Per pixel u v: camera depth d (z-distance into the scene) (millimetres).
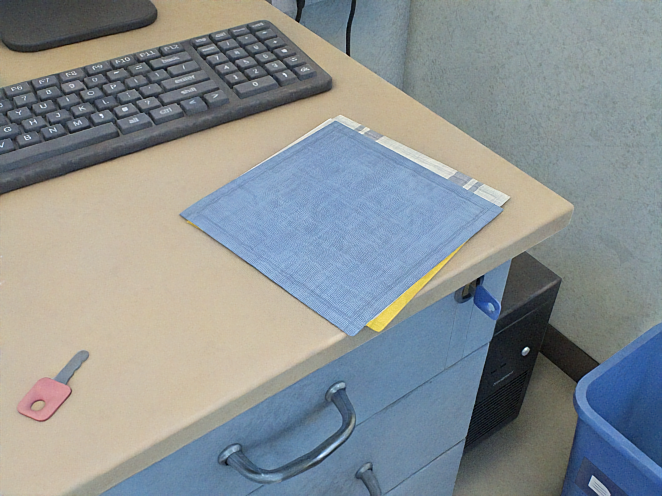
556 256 1338
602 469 983
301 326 519
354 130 689
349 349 529
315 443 651
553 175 1267
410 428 758
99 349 501
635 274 1207
